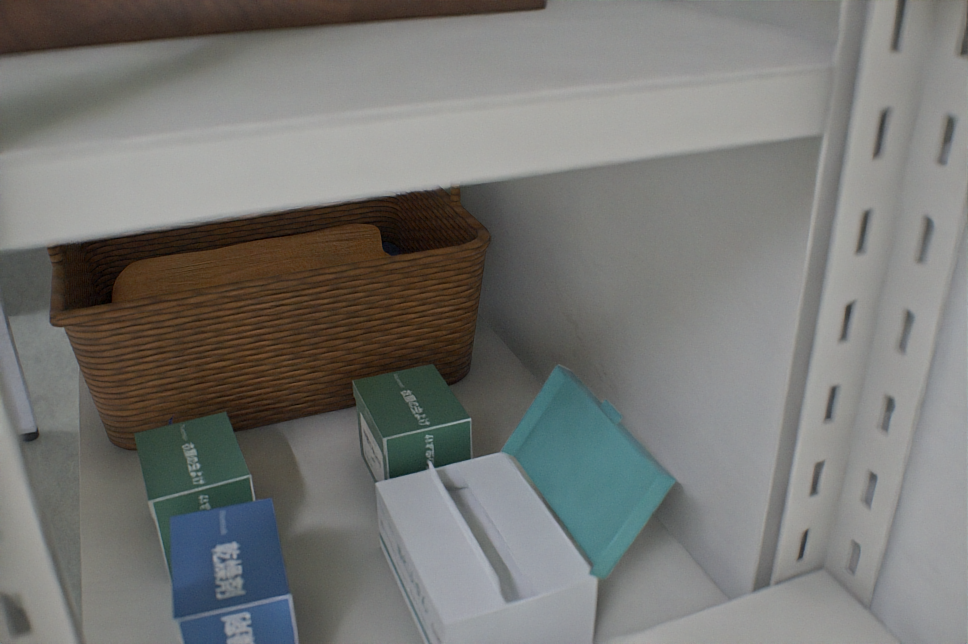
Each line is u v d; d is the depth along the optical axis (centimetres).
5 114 35.7
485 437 85.6
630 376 79.4
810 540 54.1
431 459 74.4
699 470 71.4
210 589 56.1
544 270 92.7
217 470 68.2
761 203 58.2
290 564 70.5
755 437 63.5
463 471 70.7
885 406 51.0
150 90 38.8
